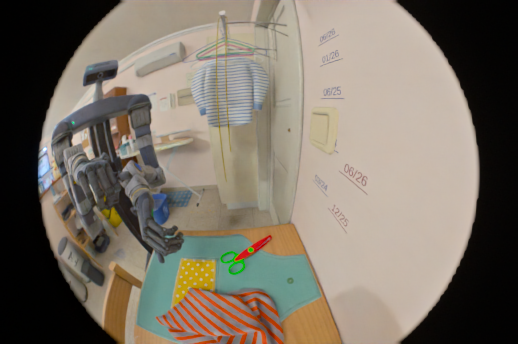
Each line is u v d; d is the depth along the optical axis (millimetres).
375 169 116
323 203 245
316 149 259
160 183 502
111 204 114
